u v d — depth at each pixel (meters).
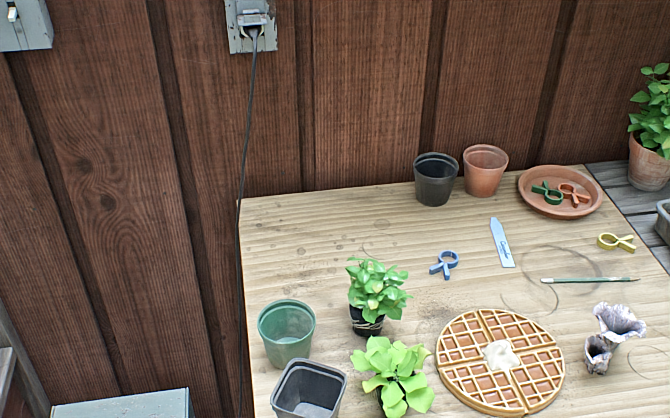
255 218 1.183
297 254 1.112
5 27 0.950
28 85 1.064
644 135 1.201
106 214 1.236
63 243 1.263
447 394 0.902
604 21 1.150
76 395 1.550
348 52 1.109
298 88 1.148
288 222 1.175
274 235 1.149
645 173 1.212
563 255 1.110
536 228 1.162
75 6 0.988
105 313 1.411
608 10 1.138
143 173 1.192
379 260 1.101
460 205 1.211
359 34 1.092
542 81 1.208
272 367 0.937
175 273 1.358
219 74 1.096
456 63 1.155
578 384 0.914
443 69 1.158
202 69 1.085
